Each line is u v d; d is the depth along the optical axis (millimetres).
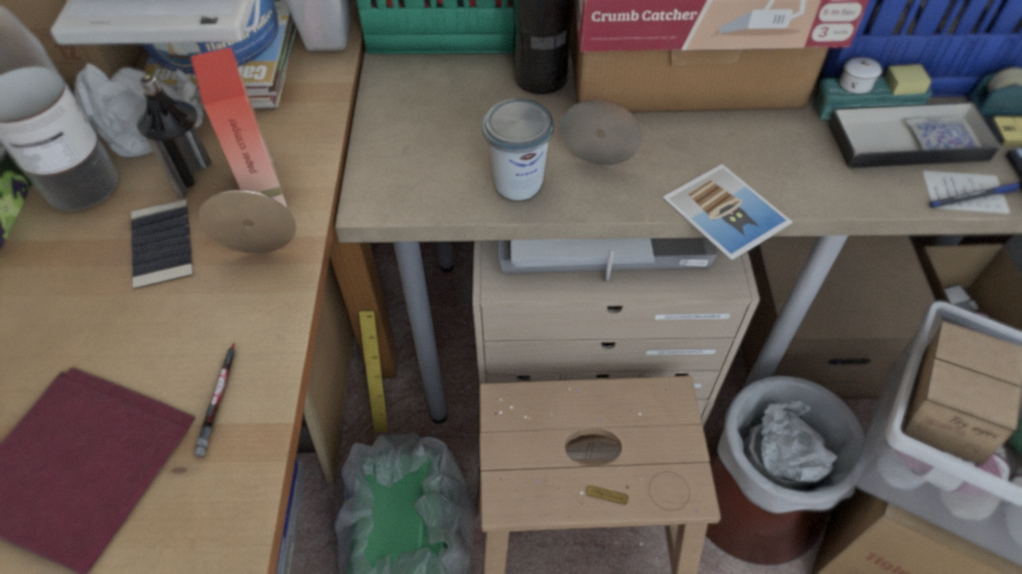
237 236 980
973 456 1040
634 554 1511
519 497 1066
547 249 1140
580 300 1096
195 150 1080
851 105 1161
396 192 1100
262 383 893
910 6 1199
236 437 852
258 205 937
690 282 1113
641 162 1132
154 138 978
